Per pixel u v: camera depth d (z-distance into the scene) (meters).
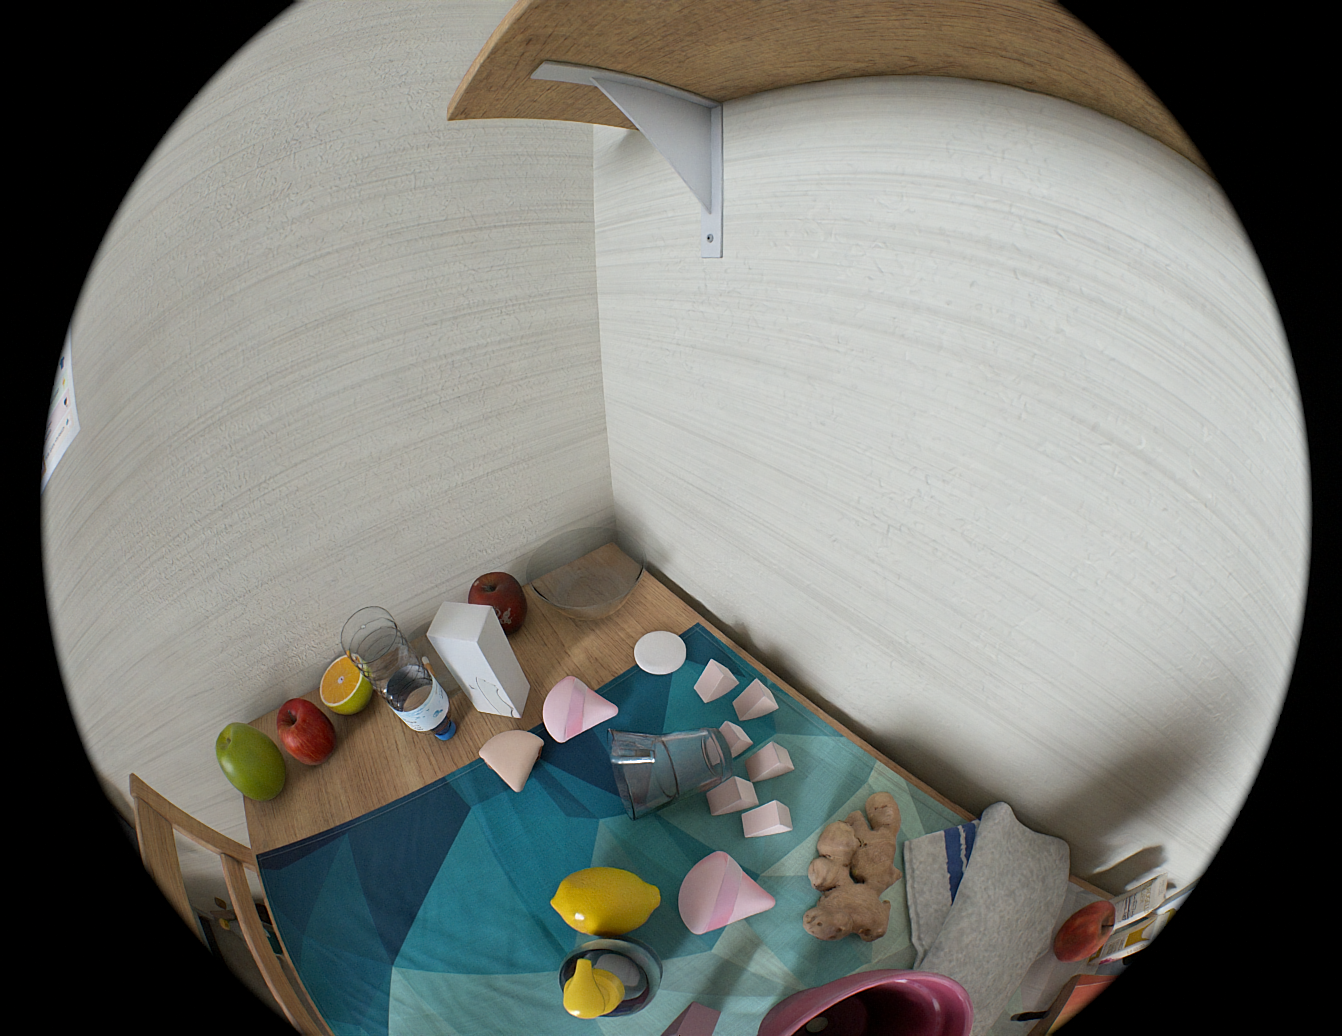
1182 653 0.084
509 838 0.258
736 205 0.254
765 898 0.210
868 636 0.324
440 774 0.301
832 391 0.270
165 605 0.161
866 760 0.321
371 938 0.123
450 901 0.191
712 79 0.163
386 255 0.260
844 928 0.163
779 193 0.223
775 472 0.345
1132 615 0.125
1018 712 0.212
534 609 0.504
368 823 0.230
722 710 0.384
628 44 0.114
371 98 0.139
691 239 0.303
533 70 0.129
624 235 0.363
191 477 0.179
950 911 0.155
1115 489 0.127
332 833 0.203
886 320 0.215
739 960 0.170
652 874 0.242
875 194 0.175
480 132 0.244
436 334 0.339
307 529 0.310
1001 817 0.203
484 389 0.405
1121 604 0.133
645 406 0.457
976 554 0.221
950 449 0.215
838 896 0.193
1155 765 0.086
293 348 0.233
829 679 0.384
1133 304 0.081
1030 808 0.201
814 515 0.328
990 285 0.151
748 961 0.169
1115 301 0.091
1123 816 0.102
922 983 0.080
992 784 0.240
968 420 0.198
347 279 0.244
